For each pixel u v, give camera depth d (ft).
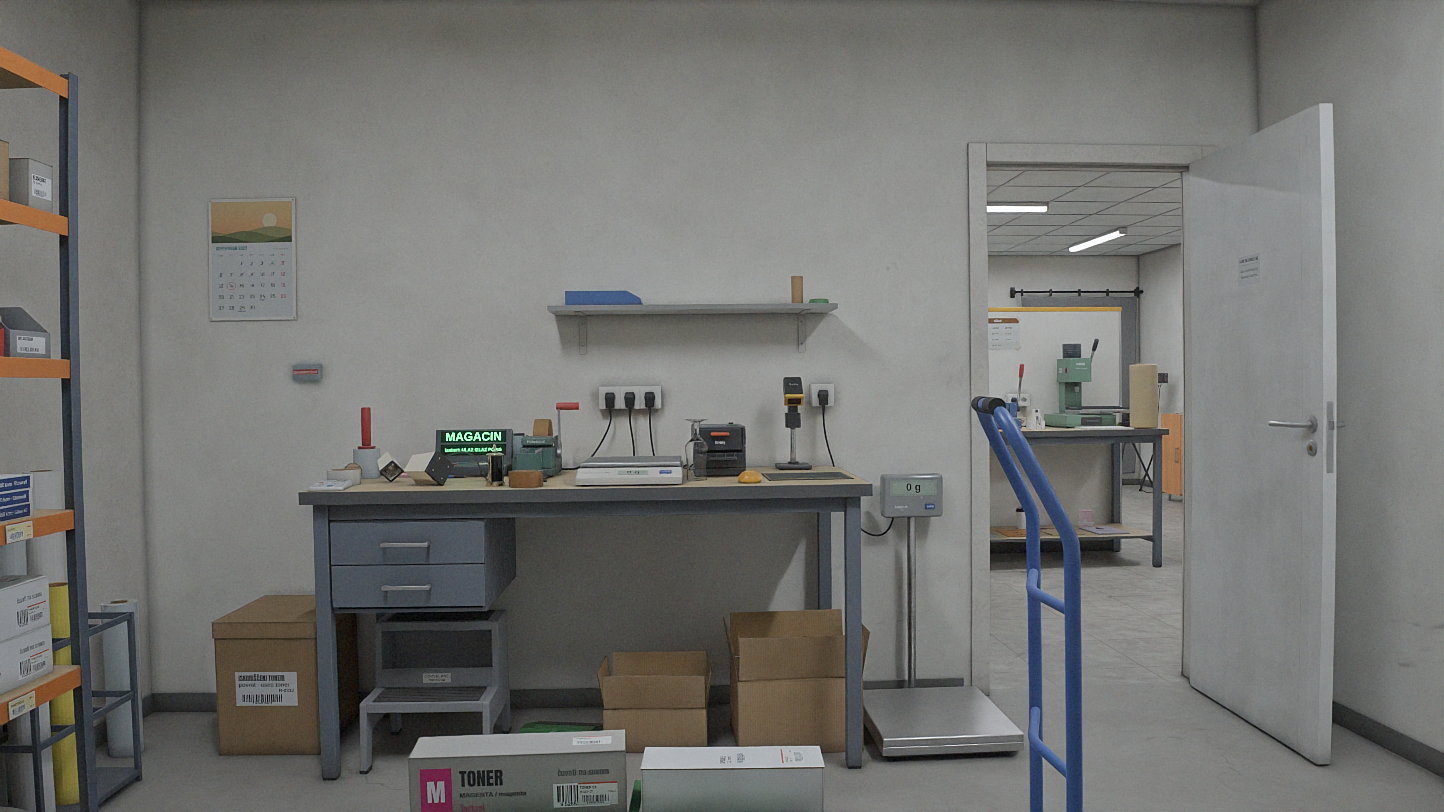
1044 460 22.733
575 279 11.992
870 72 12.107
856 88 12.103
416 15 11.838
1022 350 22.657
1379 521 10.237
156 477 11.803
